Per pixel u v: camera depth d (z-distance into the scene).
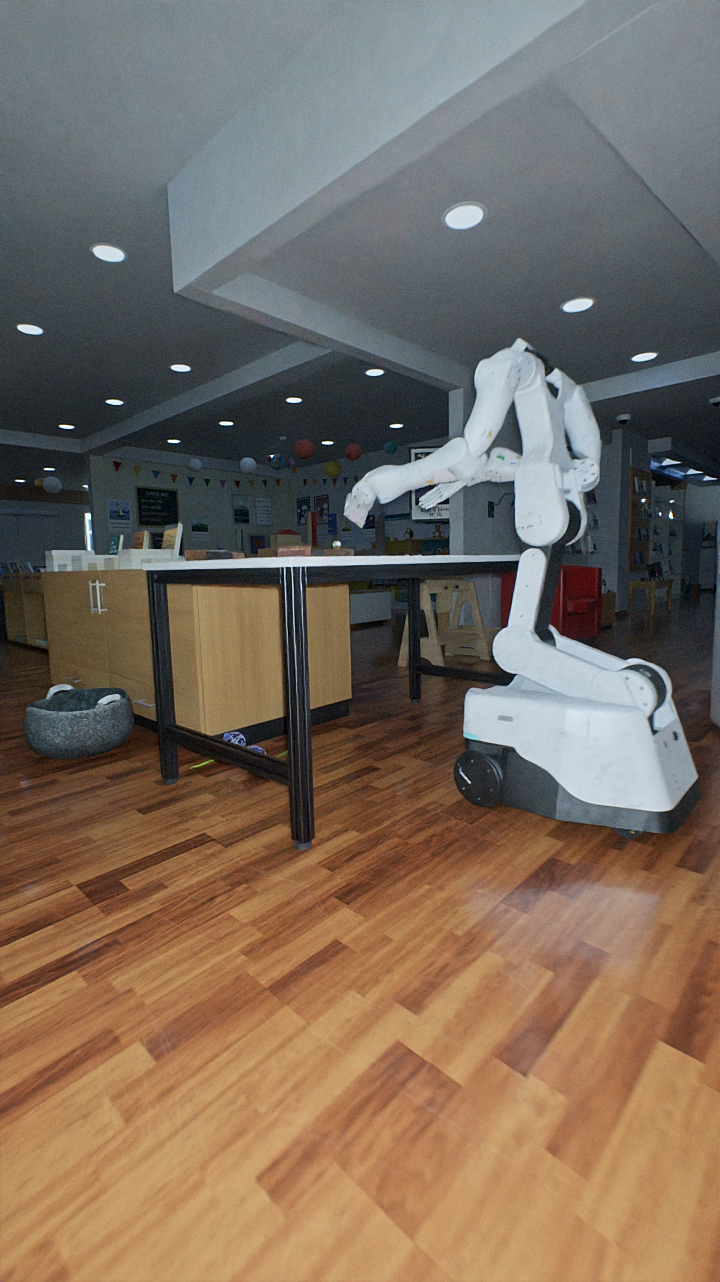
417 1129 0.785
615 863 1.456
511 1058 0.894
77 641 3.174
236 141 2.578
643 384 5.078
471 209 2.690
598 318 3.955
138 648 2.643
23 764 2.327
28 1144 0.778
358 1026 0.963
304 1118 0.805
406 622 4.251
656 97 1.846
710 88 1.816
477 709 1.739
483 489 5.211
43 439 8.389
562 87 1.797
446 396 6.972
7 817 1.825
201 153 2.769
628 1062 0.881
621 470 7.416
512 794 1.674
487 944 1.161
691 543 12.069
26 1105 0.836
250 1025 0.971
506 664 1.845
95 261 3.734
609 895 1.319
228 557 1.777
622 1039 0.924
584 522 1.794
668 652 4.648
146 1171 0.740
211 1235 0.667
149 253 3.656
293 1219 0.681
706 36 1.634
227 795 1.956
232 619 2.391
